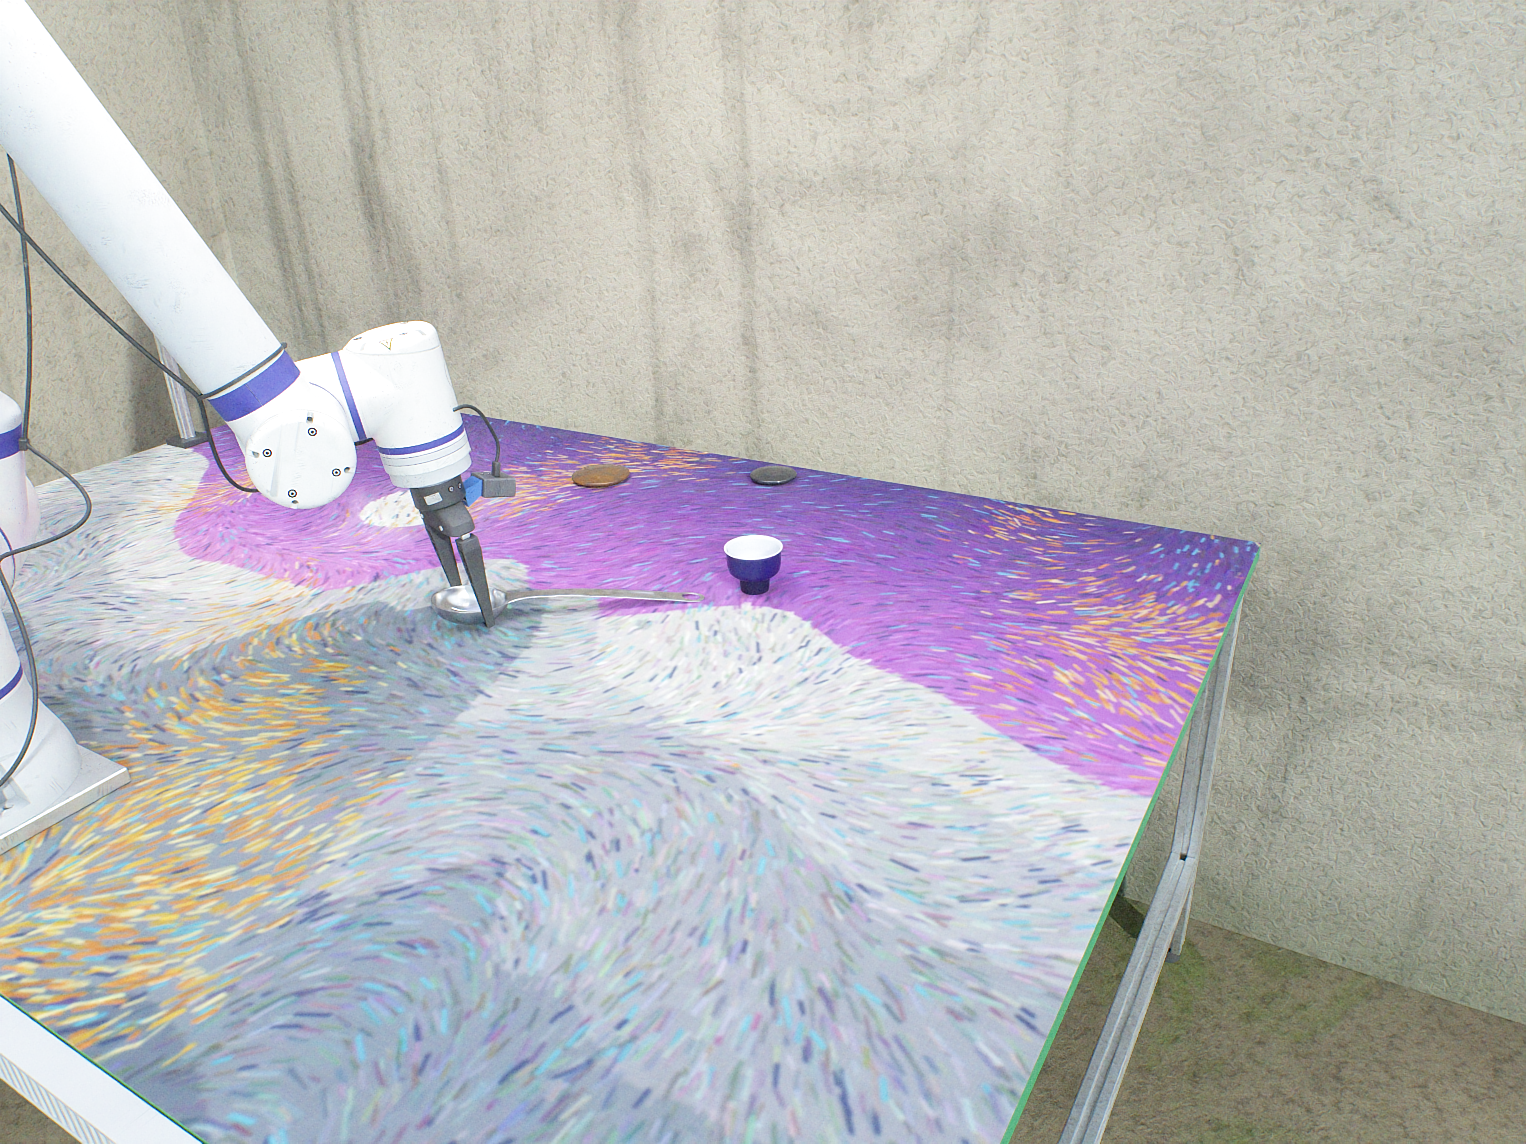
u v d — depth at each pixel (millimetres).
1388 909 1680
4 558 1052
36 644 1363
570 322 2079
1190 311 1498
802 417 1892
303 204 2339
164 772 1099
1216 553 1472
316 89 2190
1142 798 1002
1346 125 1321
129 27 2236
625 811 1015
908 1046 762
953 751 1082
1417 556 1466
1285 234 1401
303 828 1009
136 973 850
